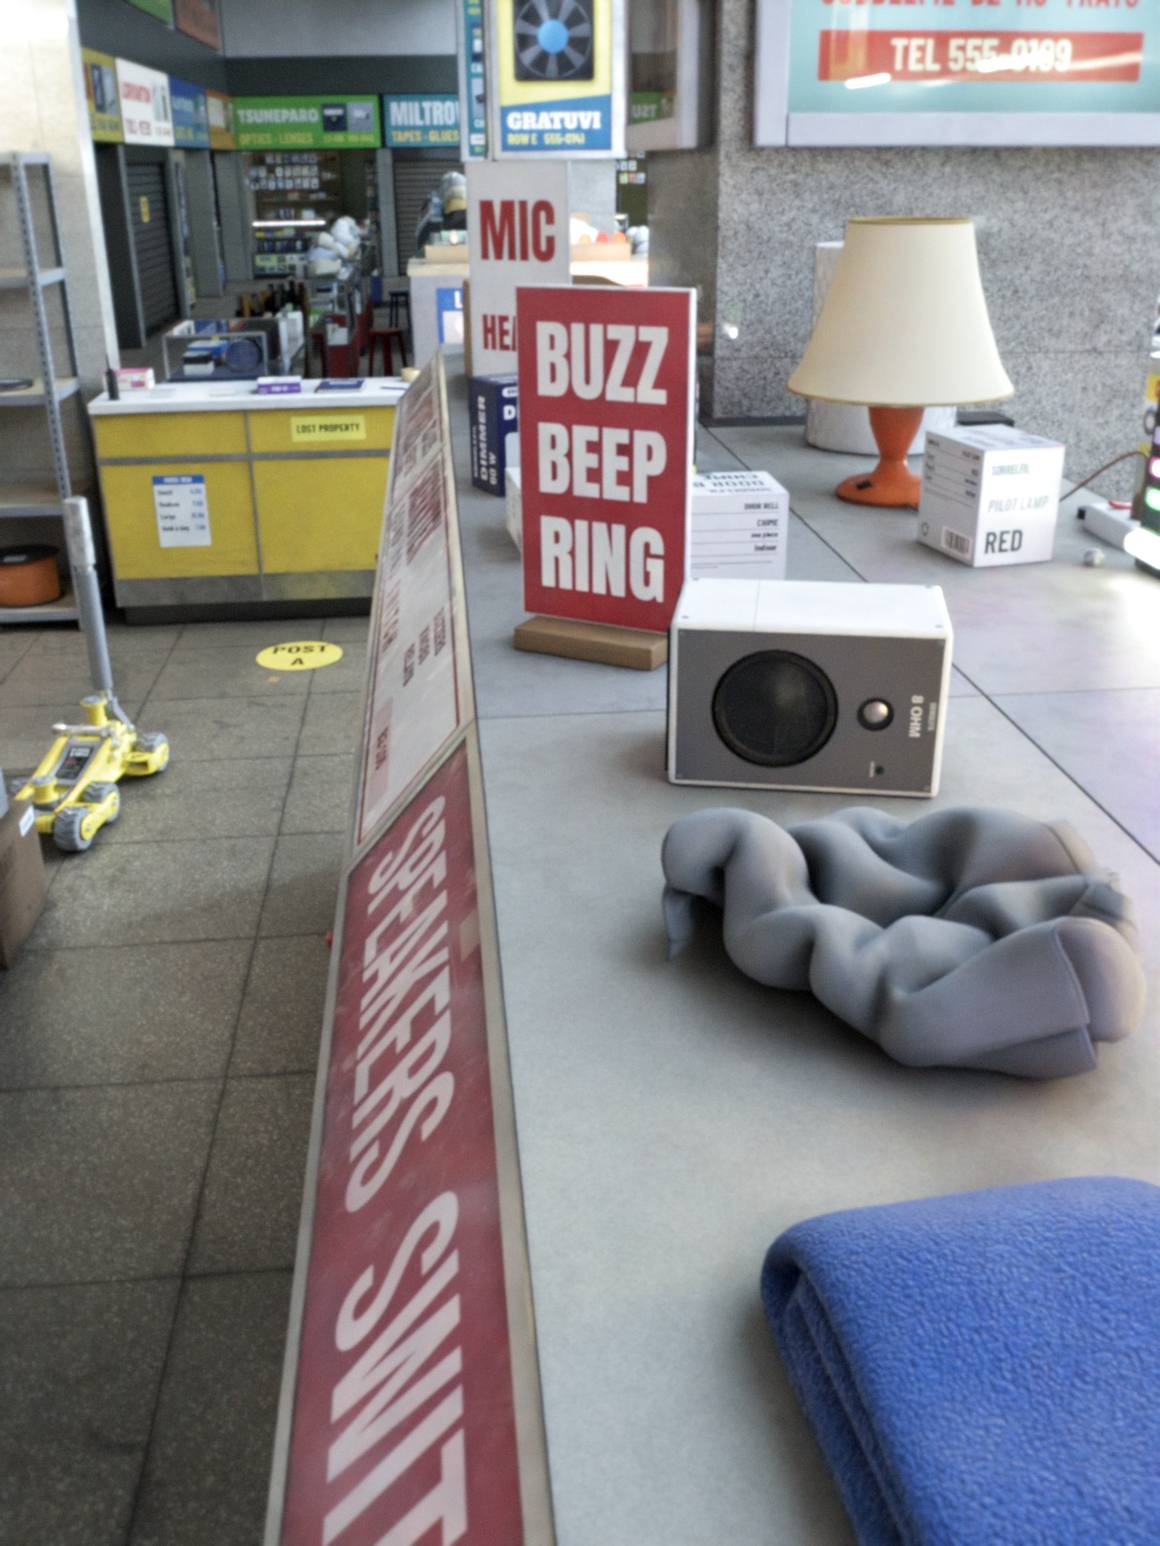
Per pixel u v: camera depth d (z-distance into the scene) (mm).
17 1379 2280
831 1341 494
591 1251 588
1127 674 1231
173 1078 3040
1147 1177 625
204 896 3796
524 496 1294
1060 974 650
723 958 803
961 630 1349
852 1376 480
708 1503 475
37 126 5620
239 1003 3311
